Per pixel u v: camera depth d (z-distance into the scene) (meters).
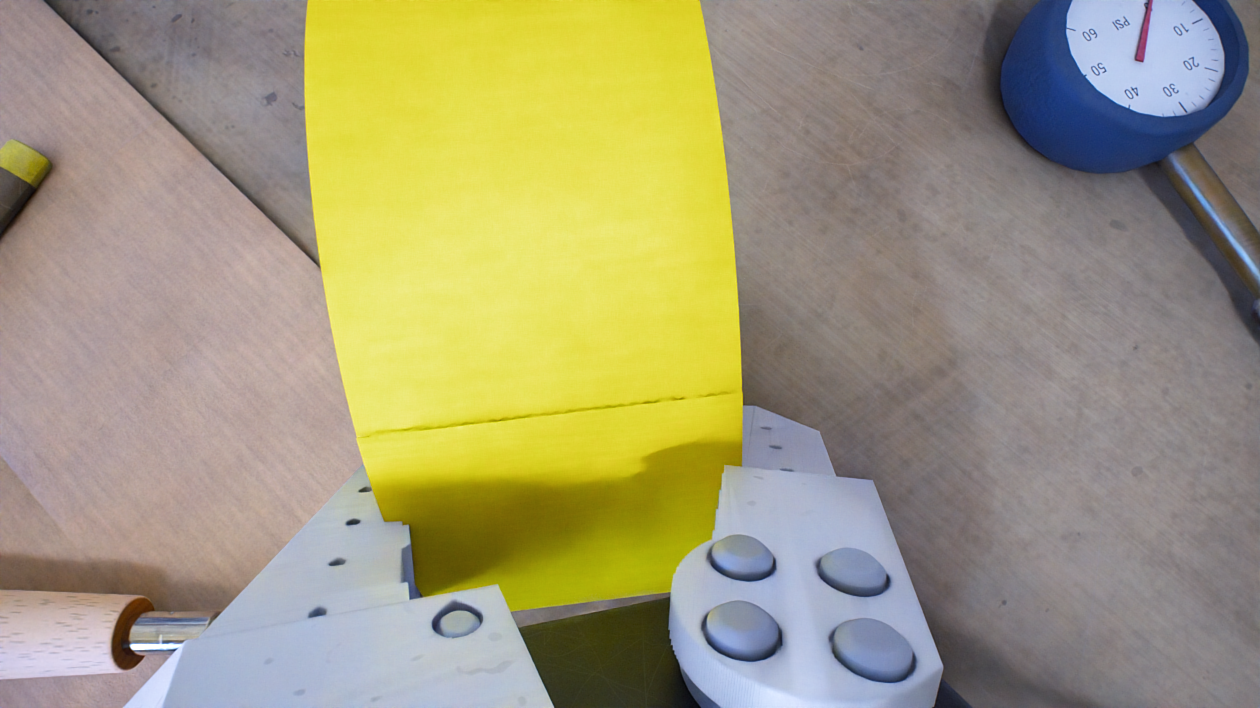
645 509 0.092
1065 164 0.220
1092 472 0.199
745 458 0.107
